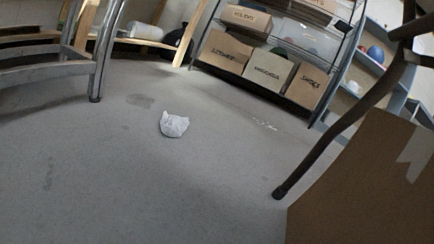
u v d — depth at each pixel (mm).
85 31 573
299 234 219
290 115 1384
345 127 226
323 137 275
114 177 255
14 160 154
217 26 1671
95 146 297
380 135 159
